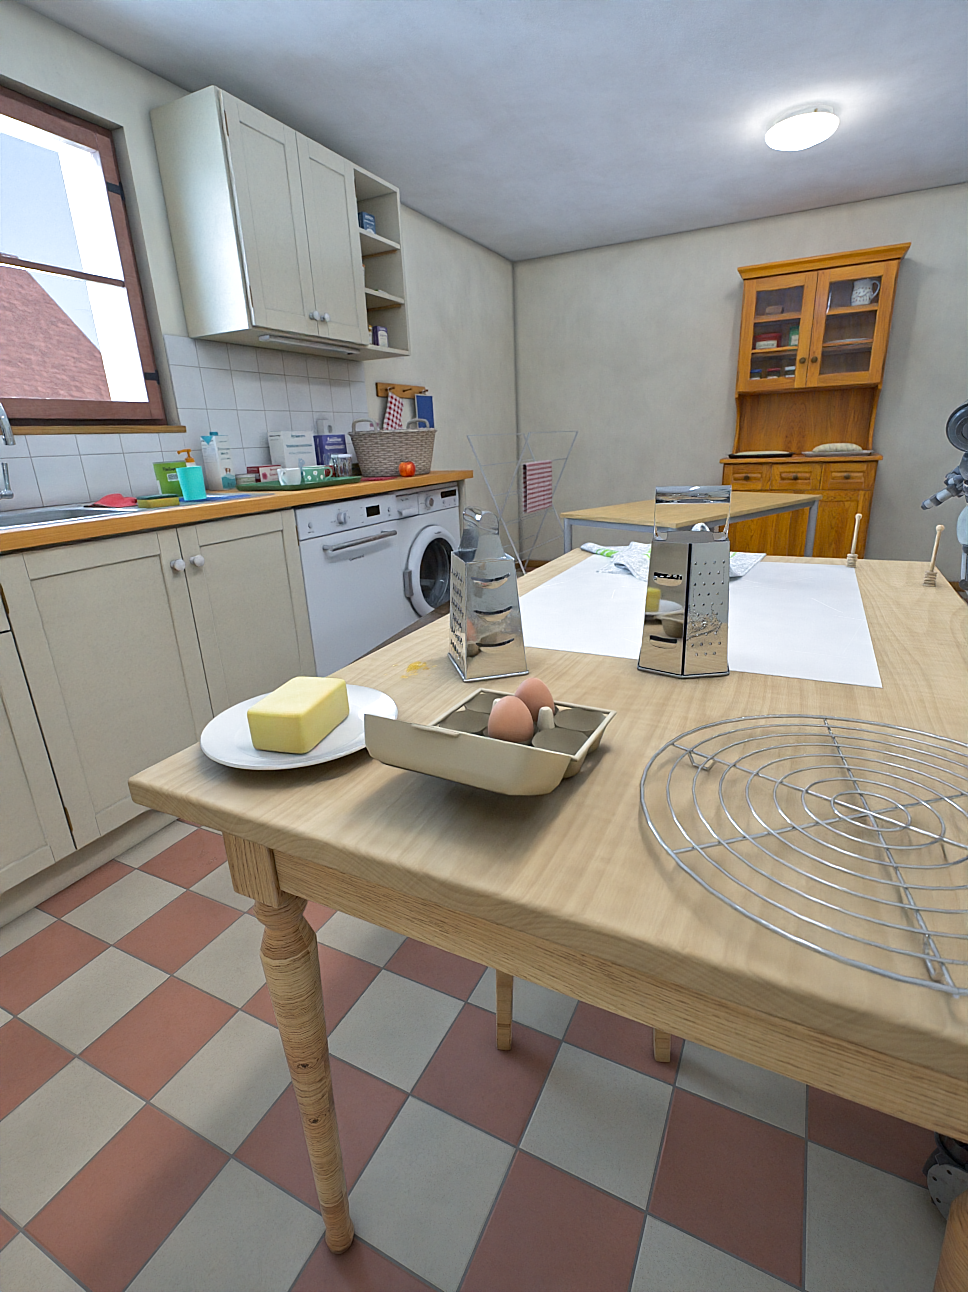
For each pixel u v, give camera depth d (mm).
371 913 582
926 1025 317
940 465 3842
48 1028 1210
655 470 4598
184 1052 1150
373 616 2577
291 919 667
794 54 2170
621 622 1003
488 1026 1175
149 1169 965
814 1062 419
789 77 2313
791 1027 419
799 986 342
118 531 1554
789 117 2566
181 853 1718
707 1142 969
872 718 645
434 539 2954
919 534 3995
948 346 3659
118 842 1717
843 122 2677
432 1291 813
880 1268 817
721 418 4302
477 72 2197
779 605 1060
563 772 507
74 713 1531
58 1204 925
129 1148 995
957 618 954
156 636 1706
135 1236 883
